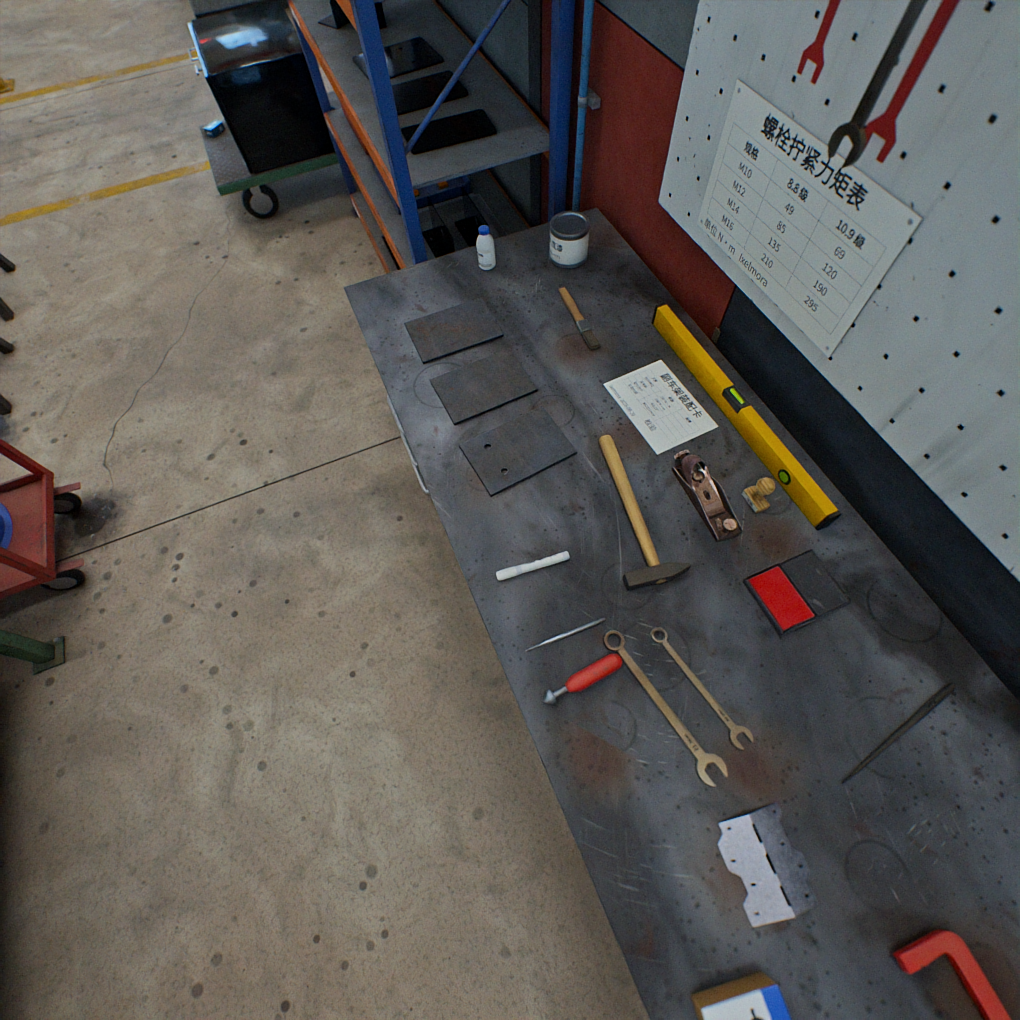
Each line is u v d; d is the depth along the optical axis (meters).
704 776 0.806
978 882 0.737
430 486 1.078
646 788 0.810
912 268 0.750
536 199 1.890
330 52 1.866
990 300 0.675
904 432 0.859
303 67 2.395
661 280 1.372
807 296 0.933
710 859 0.765
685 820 0.788
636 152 1.267
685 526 1.010
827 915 0.729
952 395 0.765
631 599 0.949
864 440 0.966
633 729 0.849
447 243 1.870
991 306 0.676
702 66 0.959
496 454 1.097
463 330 1.266
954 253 0.693
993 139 0.610
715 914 0.735
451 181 2.145
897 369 0.829
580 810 0.801
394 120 1.285
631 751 0.835
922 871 0.746
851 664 0.879
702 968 0.709
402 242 1.987
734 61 0.893
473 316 1.286
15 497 1.944
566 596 0.957
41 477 1.950
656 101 1.138
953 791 0.789
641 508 1.032
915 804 0.784
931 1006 0.681
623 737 0.845
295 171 2.713
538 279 1.348
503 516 1.038
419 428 1.147
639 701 0.868
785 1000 0.690
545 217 1.890
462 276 1.367
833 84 0.755
